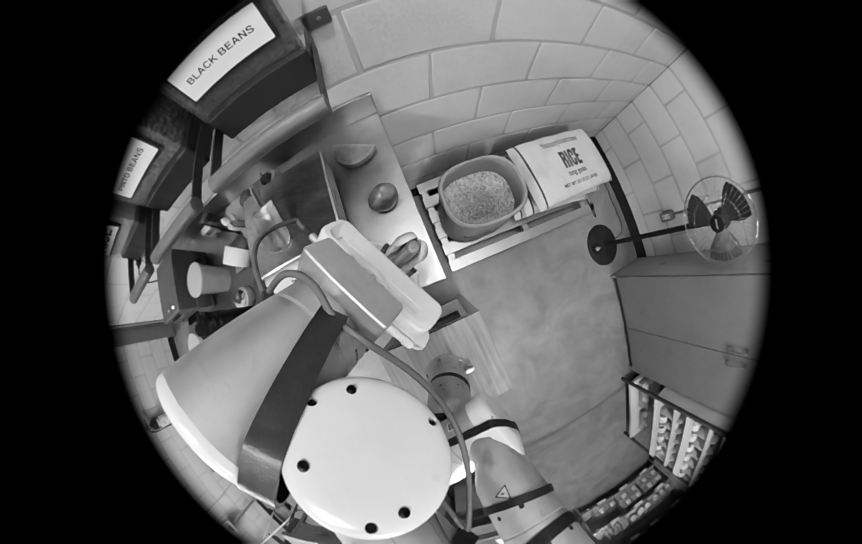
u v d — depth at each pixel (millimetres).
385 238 560
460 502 946
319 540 539
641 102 759
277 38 94
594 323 1389
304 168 458
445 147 988
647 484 984
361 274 178
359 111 537
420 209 1431
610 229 1412
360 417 98
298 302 138
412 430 104
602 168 884
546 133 1134
